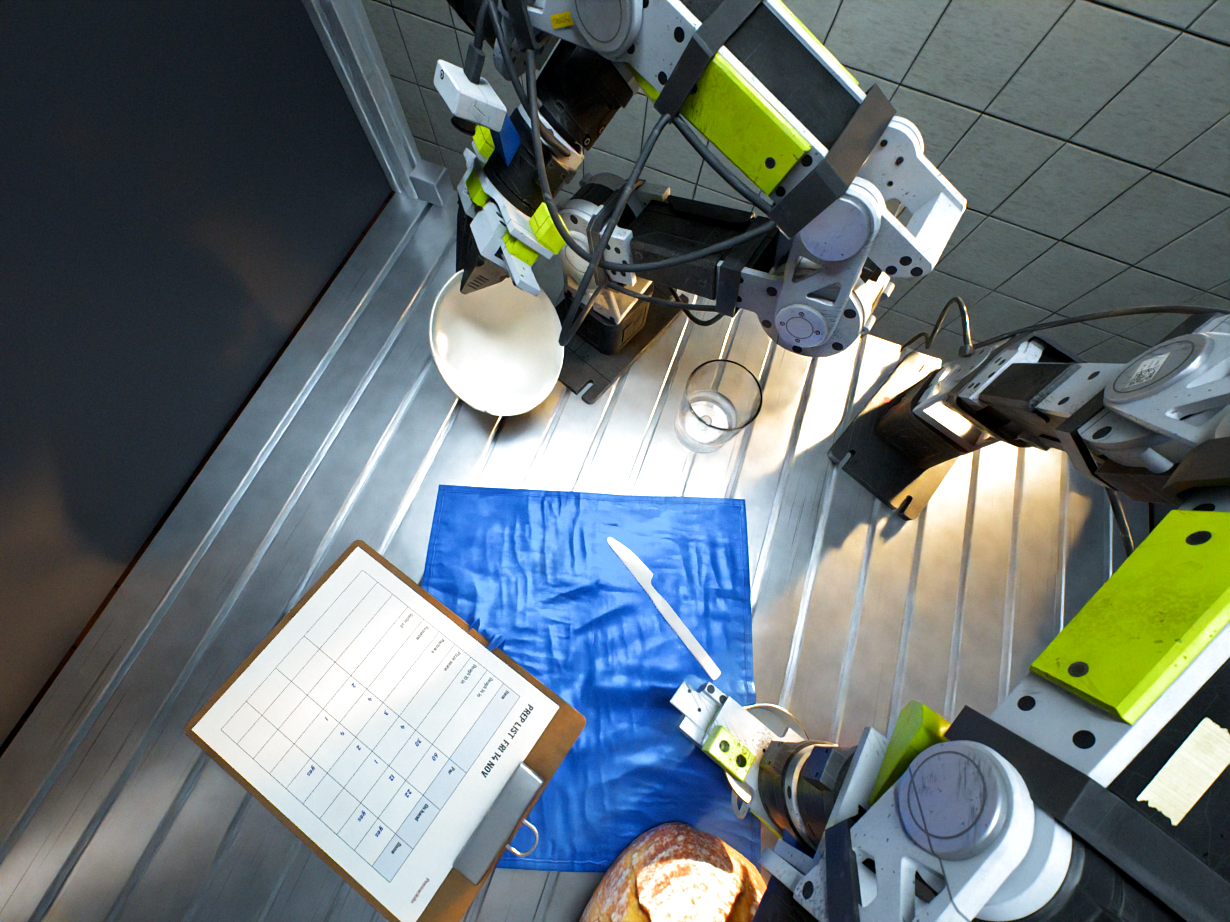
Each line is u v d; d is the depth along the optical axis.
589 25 0.249
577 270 0.446
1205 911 0.127
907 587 0.517
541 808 0.418
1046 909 0.128
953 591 0.508
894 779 0.205
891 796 0.180
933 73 0.740
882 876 0.161
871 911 0.156
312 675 0.433
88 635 0.434
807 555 0.508
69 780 0.400
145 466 0.437
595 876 0.406
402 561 0.475
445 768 0.418
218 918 0.379
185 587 0.453
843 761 0.222
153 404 0.424
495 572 0.478
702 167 1.033
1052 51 0.669
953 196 0.272
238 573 0.460
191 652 0.436
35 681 0.411
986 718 0.175
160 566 0.457
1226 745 0.133
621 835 0.416
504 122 0.307
